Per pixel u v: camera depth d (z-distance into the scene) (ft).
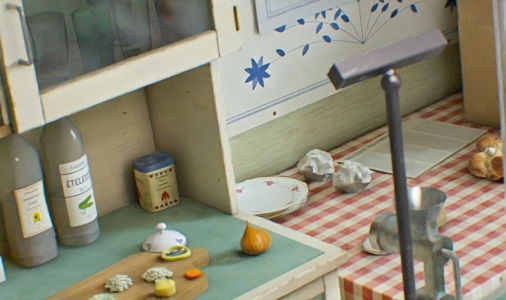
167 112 8.196
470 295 7.317
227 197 7.984
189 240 7.755
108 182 8.290
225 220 7.955
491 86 9.405
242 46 8.866
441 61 10.230
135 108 8.302
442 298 7.196
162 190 8.190
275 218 8.583
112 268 7.398
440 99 10.261
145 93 8.327
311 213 8.581
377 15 9.640
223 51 7.348
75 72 7.300
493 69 9.332
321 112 9.499
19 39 6.481
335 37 9.411
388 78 5.298
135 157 8.386
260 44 8.966
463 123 9.721
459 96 10.269
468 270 7.545
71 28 7.908
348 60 5.174
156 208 8.207
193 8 7.594
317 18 9.257
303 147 9.458
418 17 9.932
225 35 7.332
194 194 8.275
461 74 10.420
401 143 5.416
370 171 8.789
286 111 9.256
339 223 8.381
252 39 8.910
